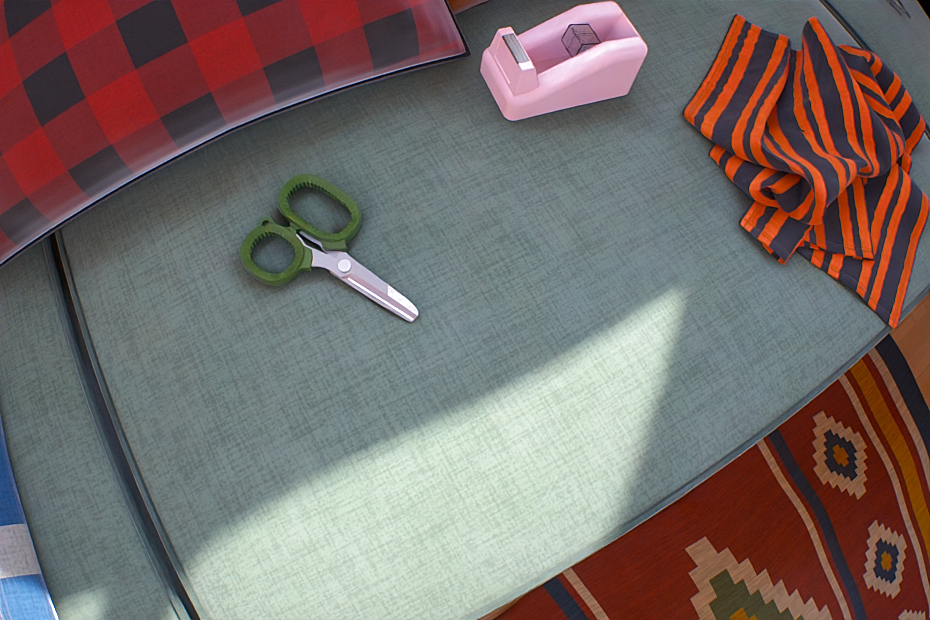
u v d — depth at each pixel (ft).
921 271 1.421
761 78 1.517
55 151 1.113
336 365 1.260
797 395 1.307
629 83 1.472
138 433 1.225
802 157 1.387
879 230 1.422
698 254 1.374
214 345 1.269
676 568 2.576
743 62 1.580
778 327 1.333
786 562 2.584
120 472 1.203
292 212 1.329
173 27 1.078
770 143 1.441
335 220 1.362
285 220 1.357
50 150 1.105
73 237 1.359
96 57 1.040
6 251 1.244
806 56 1.525
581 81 1.399
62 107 1.062
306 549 1.144
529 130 1.471
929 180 1.506
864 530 2.627
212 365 1.256
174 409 1.232
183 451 1.208
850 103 1.390
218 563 1.142
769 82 1.475
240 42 1.156
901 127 1.515
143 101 1.130
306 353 1.267
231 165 1.395
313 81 1.318
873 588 2.523
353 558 1.147
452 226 1.374
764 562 2.585
